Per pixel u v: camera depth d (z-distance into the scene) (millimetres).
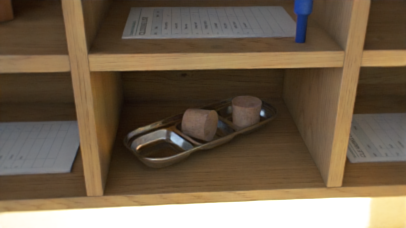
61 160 638
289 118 764
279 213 962
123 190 584
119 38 547
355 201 964
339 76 538
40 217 919
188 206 936
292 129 731
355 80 533
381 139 703
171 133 688
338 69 541
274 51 513
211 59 509
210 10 661
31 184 594
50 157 645
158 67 508
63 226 932
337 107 548
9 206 569
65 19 477
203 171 624
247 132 708
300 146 685
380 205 973
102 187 571
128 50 510
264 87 826
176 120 714
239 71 809
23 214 912
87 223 934
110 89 656
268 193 591
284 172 624
